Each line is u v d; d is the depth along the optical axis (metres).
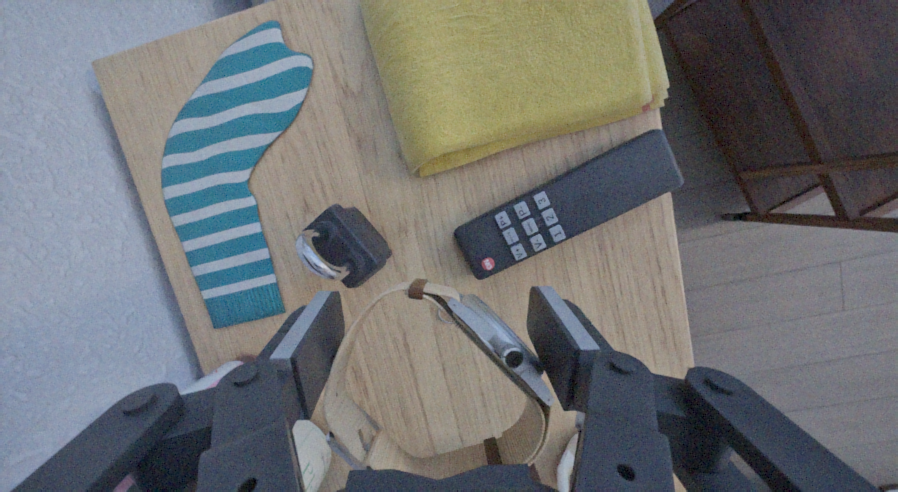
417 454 0.287
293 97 0.243
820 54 0.711
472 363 0.269
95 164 0.260
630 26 0.206
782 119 0.938
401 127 0.221
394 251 0.259
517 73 0.216
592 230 0.245
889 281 1.089
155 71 0.251
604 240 0.245
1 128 0.210
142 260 0.280
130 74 0.253
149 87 0.254
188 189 0.259
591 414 0.053
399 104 0.218
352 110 0.244
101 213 0.257
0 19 0.222
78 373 0.221
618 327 0.255
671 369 0.257
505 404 0.272
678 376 0.257
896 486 1.186
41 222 0.219
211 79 0.245
